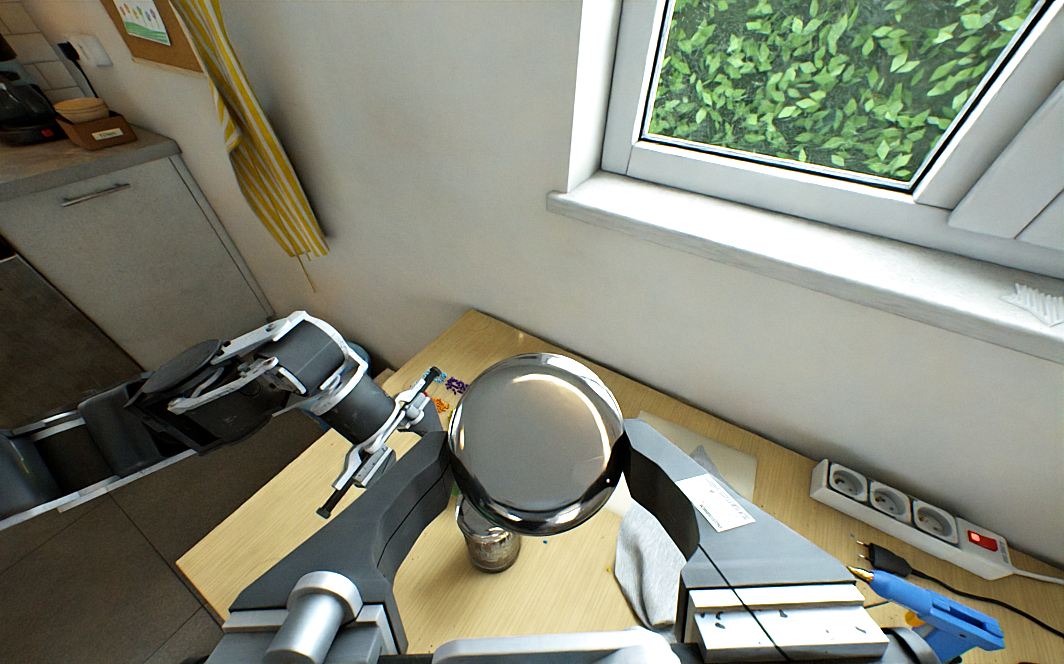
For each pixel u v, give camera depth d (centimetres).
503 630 46.7
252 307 169.5
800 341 54.3
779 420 64.4
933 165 46.7
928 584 50.8
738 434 66.6
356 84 69.6
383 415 36.3
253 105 78.0
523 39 49.9
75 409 33.5
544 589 49.8
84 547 121.7
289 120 86.5
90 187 115.2
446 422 67.5
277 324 32.7
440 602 48.6
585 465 15.2
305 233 96.7
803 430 63.0
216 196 134.7
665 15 51.9
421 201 79.2
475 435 15.4
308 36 68.9
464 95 59.3
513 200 66.4
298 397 36.2
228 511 130.1
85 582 114.9
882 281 44.4
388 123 71.2
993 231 44.0
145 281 134.7
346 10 61.4
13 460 25.9
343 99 73.6
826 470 57.8
